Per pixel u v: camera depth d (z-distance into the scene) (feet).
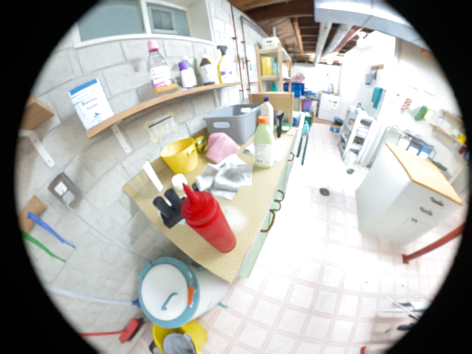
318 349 0.817
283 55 3.678
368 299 1.292
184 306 0.953
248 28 2.315
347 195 4.019
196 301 1.047
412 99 1.713
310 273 2.408
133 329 0.817
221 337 1.412
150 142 1.483
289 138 2.035
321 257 2.655
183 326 1.255
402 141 2.467
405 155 1.719
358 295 1.507
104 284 0.810
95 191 0.877
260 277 2.587
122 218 1.252
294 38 4.899
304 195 4.430
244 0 1.542
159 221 1.042
